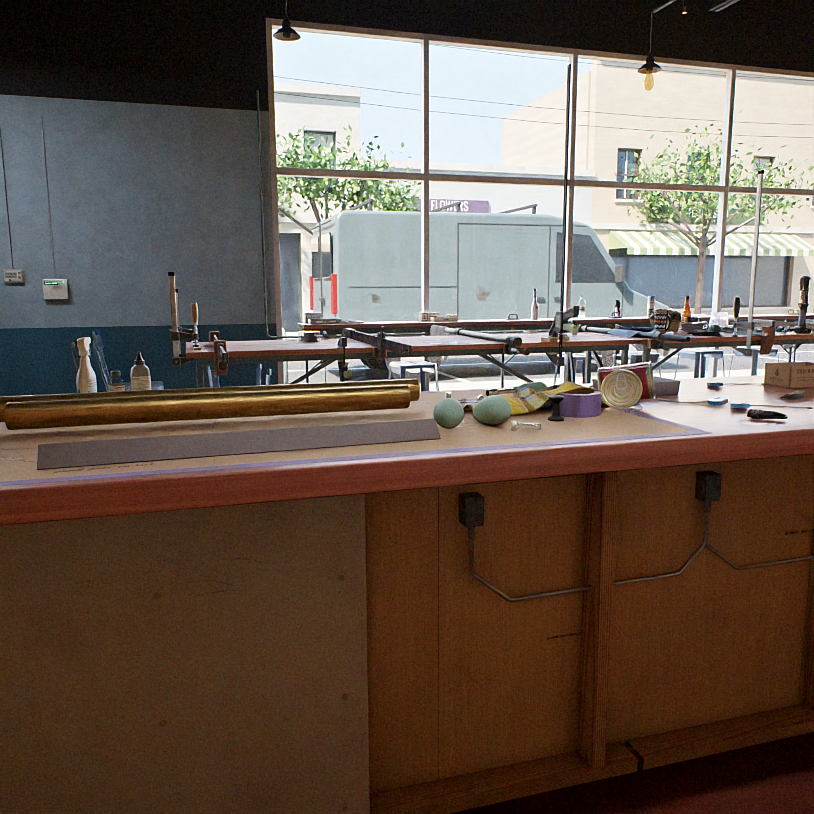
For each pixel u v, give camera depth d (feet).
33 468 3.672
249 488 3.616
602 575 6.331
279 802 5.688
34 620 4.948
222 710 5.436
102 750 5.221
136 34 17.842
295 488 3.684
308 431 4.139
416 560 6.113
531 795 6.472
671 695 7.136
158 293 18.906
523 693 6.630
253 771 5.584
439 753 6.469
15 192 17.612
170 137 18.418
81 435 4.492
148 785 5.360
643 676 7.000
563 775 6.547
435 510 6.092
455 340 13.323
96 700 5.153
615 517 6.625
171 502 3.516
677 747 6.936
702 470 6.826
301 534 5.403
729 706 7.378
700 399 5.808
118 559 5.047
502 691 6.561
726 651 7.254
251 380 19.943
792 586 7.375
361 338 13.043
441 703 6.396
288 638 5.500
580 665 6.754
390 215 32.937
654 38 21.847
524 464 4.043
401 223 33.140
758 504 7.084
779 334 14.376
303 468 3.682
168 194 18.609
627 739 7.062
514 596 6.444
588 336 14.211
